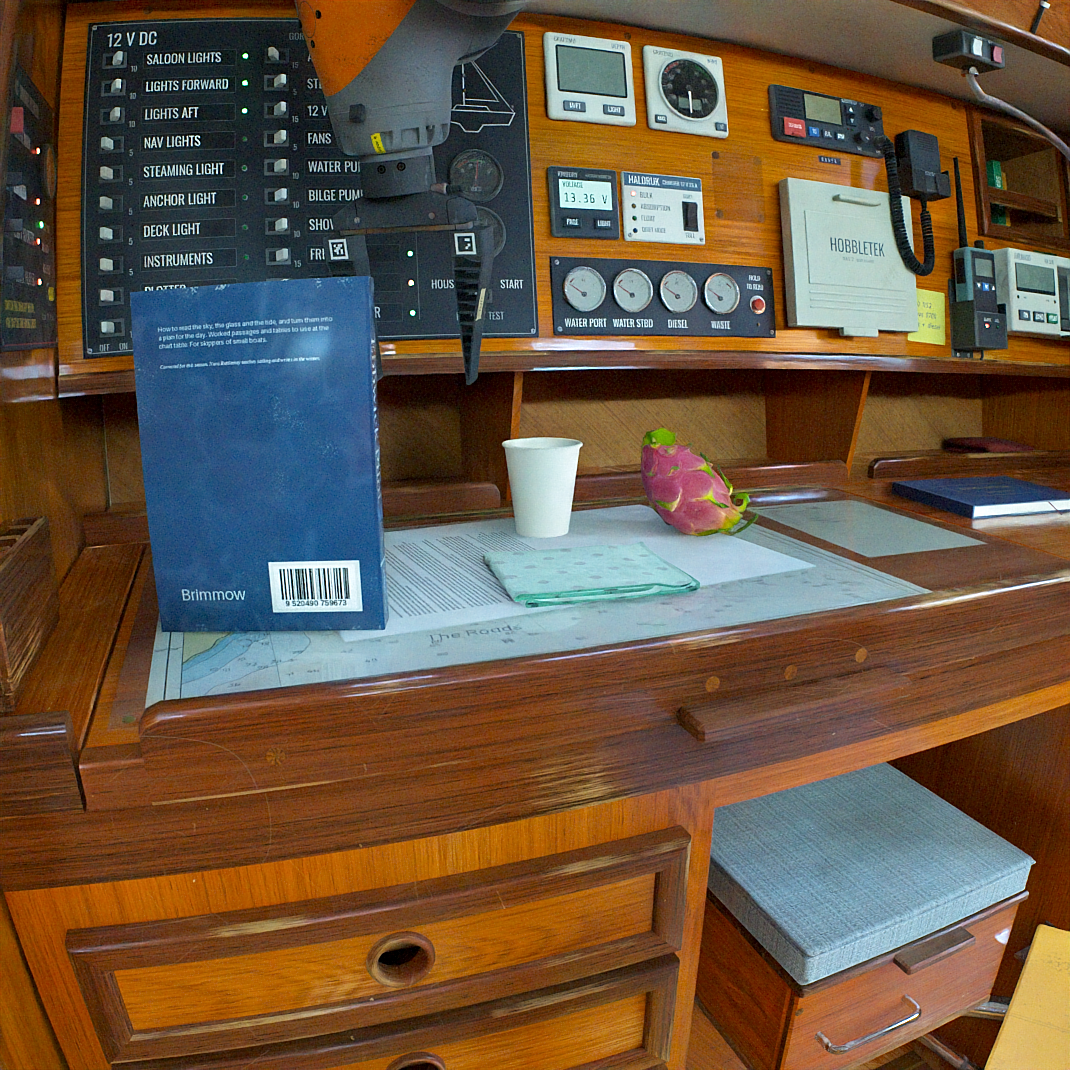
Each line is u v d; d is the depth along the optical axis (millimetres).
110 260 760
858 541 851
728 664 531
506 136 883
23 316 613
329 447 567
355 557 586
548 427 1270
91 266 757
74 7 711
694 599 675
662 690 518
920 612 582
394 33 593
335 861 492
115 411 1059
